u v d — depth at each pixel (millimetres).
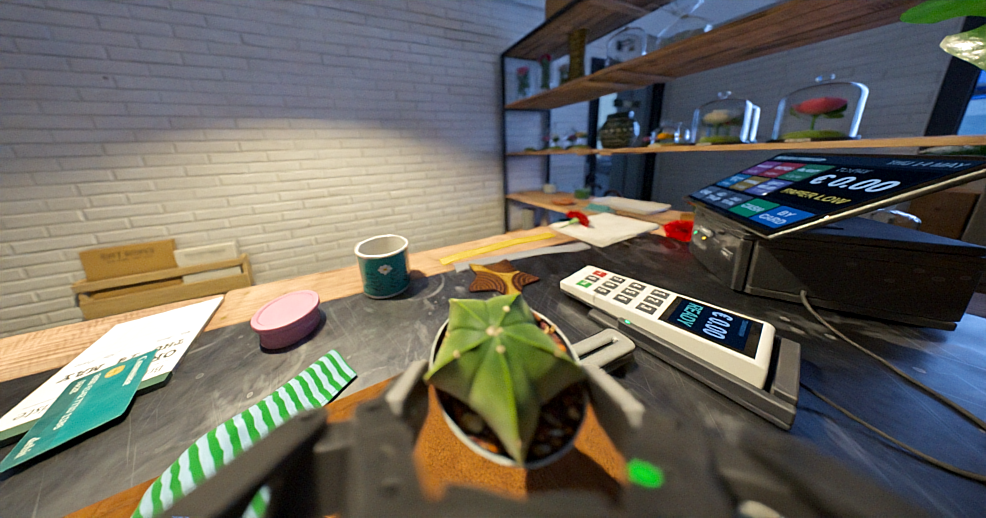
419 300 315
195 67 840
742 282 295
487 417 77
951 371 191
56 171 758
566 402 88
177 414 184
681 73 812
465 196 1357
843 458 142
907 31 1071
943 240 224
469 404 85
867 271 242
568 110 1546
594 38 1104
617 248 448
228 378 213
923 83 1057
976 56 147
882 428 156
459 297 318
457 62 1202
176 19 799
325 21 961
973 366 194
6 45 680
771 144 476
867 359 204
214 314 306
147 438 169
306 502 52
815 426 159
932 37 1027
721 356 184
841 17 480
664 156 1996
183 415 183
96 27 739
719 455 51
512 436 69
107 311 819
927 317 230
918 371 192
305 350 241
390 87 1100
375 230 1188
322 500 53
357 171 1108
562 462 143
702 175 1791
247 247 991
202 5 818
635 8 862
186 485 135
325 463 56
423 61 1137
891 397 174
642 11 883
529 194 1404
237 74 885
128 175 819
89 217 802
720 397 179
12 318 774
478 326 92
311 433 58
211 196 916
